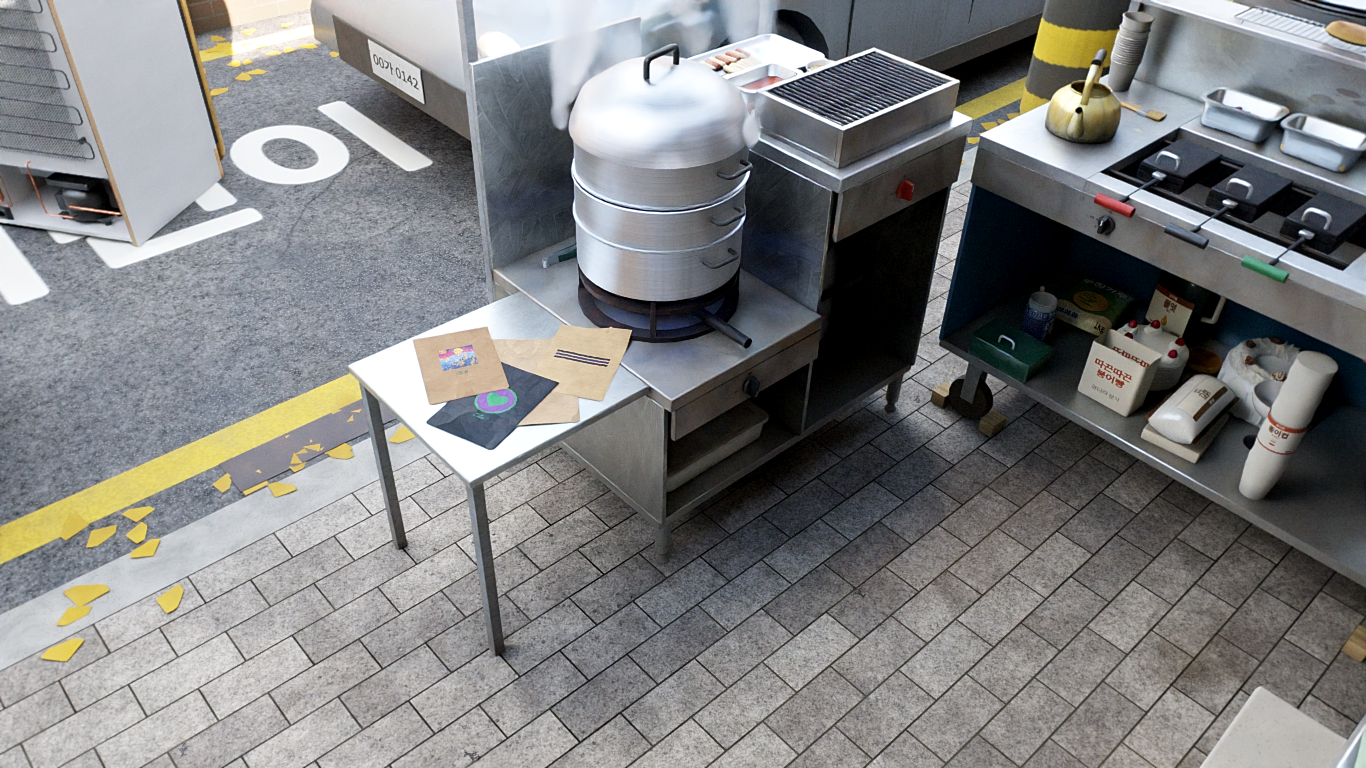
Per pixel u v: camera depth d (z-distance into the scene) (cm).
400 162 387.7
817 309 229.0
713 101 196.5
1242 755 176.2
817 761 202.3
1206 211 215.0
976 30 422.8
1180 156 226.7
